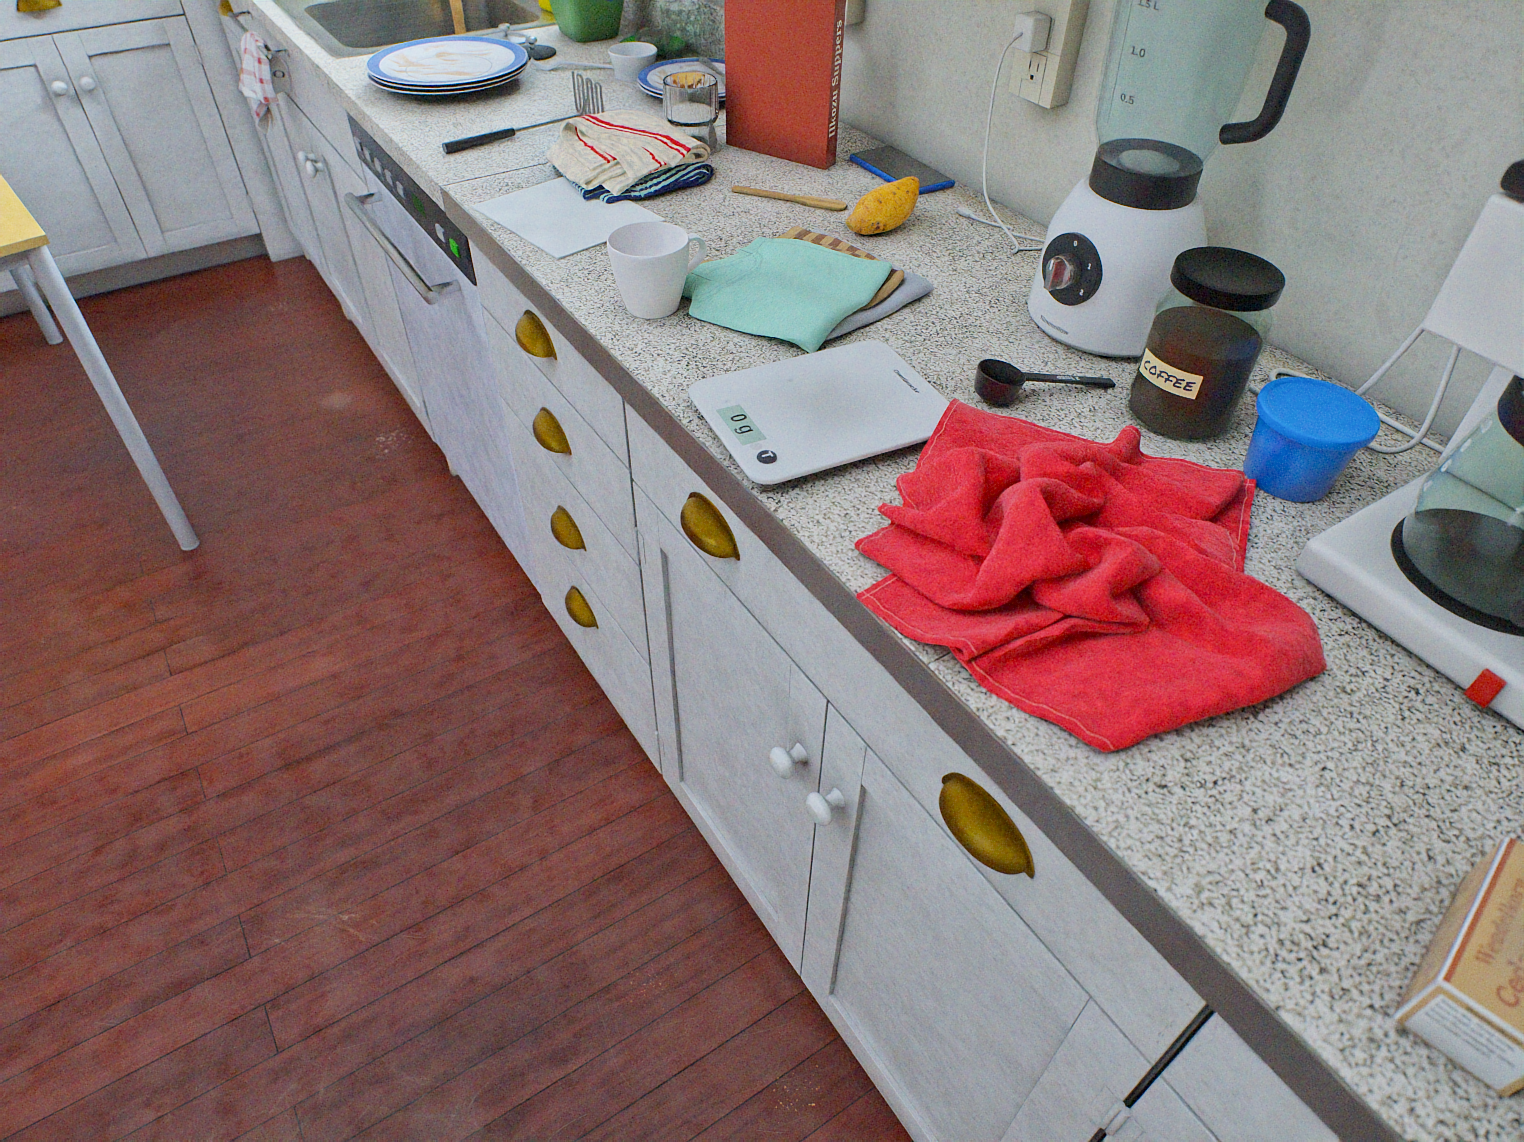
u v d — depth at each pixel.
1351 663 0.705
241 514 2.190
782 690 1.000
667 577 1.198
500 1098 1.320
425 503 2.228
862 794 0.939
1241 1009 0.540
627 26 1.855
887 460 0.871
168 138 2.726
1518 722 0.654
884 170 1.331
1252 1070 0.587
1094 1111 0.776
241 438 2.397
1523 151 0.780
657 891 1.547
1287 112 0.929
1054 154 1.183
